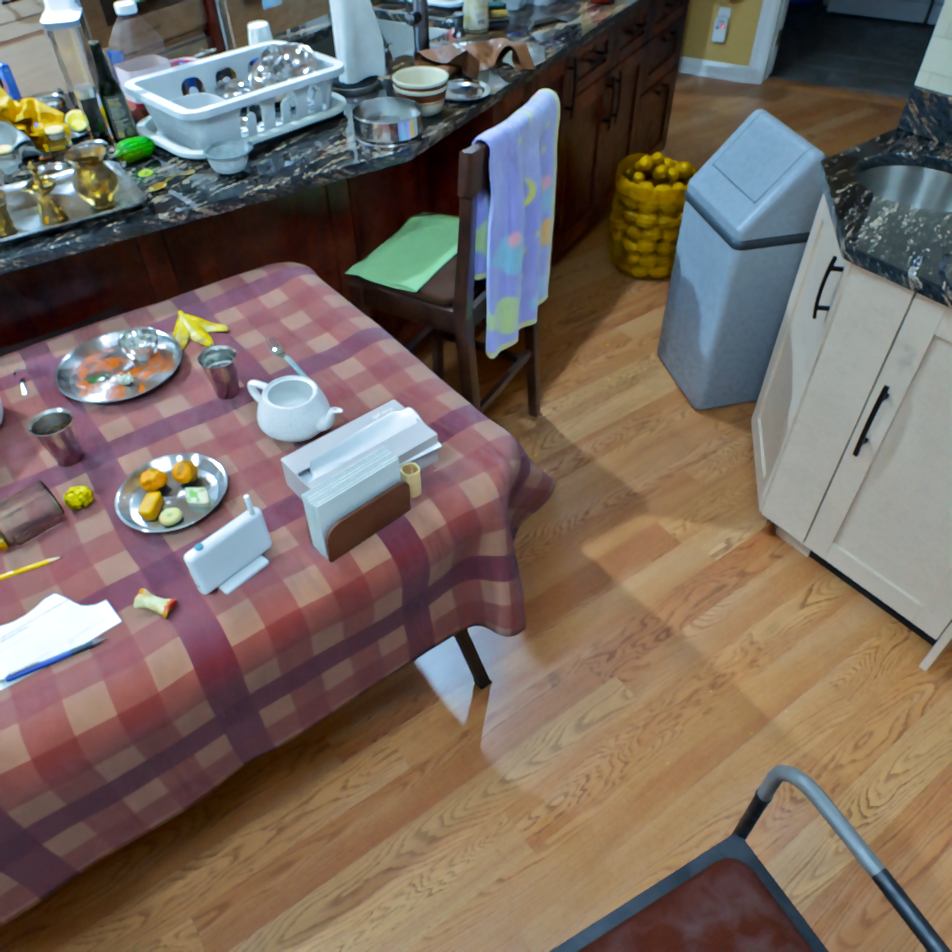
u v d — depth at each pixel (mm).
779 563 2123
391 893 1544
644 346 2847
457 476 1304
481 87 2180
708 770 1714
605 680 1875
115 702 1020
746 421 2544
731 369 2468
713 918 1086
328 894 1544
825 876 1556
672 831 1622
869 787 1683
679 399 2628
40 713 998
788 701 1830
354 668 1276
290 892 1547
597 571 2111
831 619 1991
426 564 1227
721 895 1107
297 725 1261
